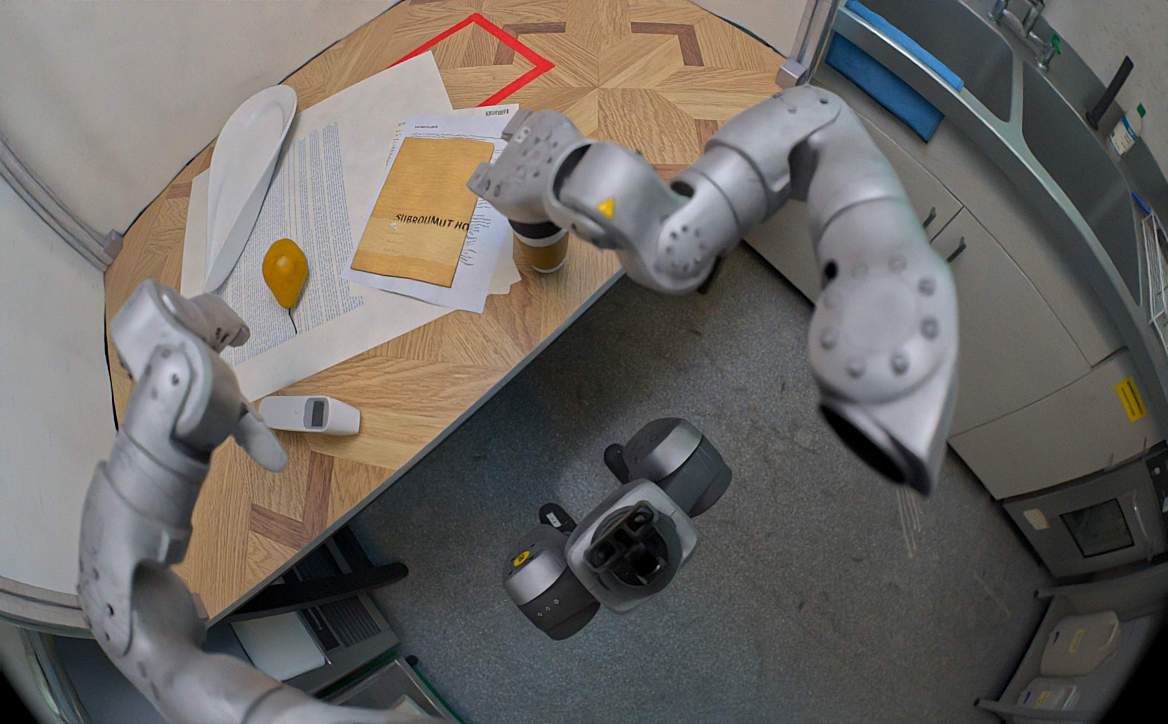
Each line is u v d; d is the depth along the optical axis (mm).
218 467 399
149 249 574
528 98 657
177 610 111
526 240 438
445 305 498
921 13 817
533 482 1110
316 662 525
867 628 776
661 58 690
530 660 857
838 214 205
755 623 859
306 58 770
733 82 657
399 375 461
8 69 222
